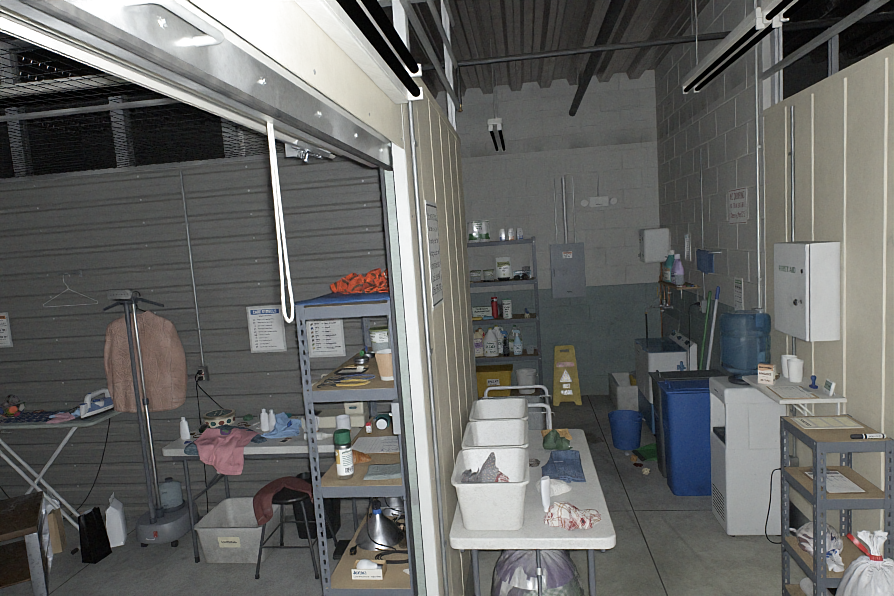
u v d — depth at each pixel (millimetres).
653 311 6476
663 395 4110
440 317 2484
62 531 3920
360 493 2303
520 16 4231
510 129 6433
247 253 3925
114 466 4253
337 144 1376
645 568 3230
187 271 3990
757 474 3408
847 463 2744
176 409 4121
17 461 4326
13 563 3437
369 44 1314
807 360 3145
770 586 2997
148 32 678
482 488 2209
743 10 3747
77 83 2824
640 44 3787
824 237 2896
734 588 3001
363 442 2791
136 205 3980
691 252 5208
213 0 730
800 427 2598
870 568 2252
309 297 3908
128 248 4044
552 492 2503
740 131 3908
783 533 2796
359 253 3851
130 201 4002
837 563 2487
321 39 1136
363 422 3606
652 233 5905
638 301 6483
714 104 4391
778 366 3517
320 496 2323
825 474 2424
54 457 3984
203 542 3574
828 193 2836
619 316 6526
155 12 693
